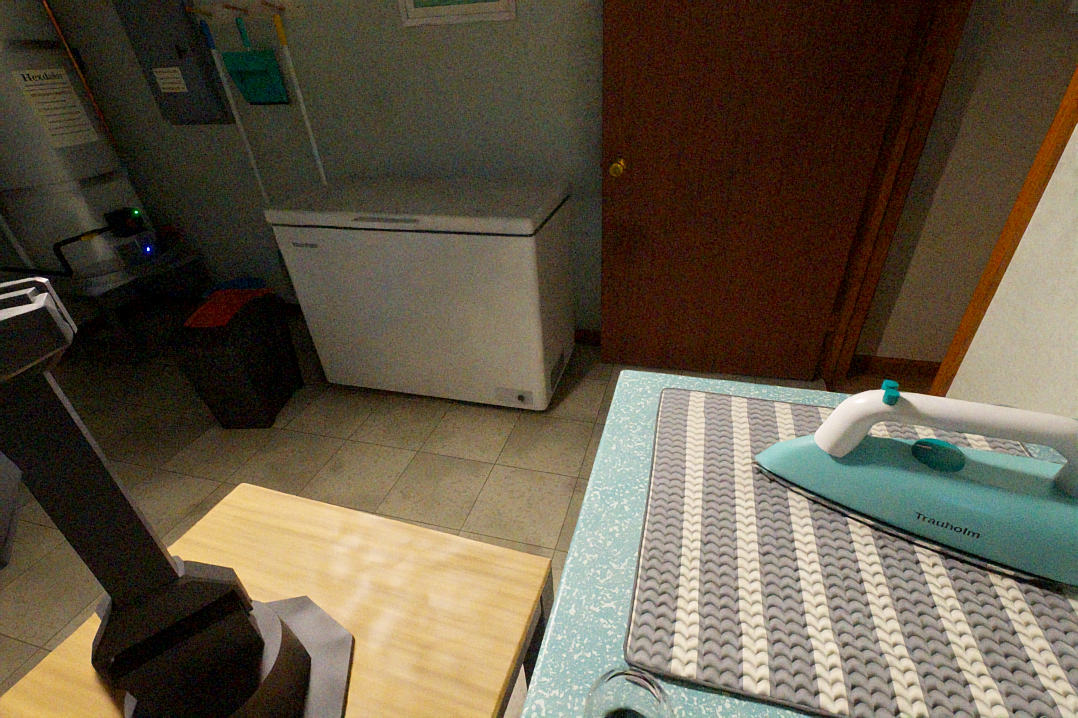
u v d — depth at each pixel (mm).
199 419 2162
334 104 2227
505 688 508
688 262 2010
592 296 2409
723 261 1976
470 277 1776
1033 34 1527
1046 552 433
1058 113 827
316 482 1811
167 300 3215
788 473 548
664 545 500
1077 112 788
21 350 257
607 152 1854
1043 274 832
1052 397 781
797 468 540
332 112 2250
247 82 2222
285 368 2219
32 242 2305
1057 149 819
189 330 1866
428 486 1769
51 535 1662
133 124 2565
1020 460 474
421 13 1931
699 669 401
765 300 2023
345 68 2129
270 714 453
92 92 2525
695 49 1620
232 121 2381
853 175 1712
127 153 2676
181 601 412
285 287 2901
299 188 2512
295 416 2148
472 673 513
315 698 492
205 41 2213
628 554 498
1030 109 1623
